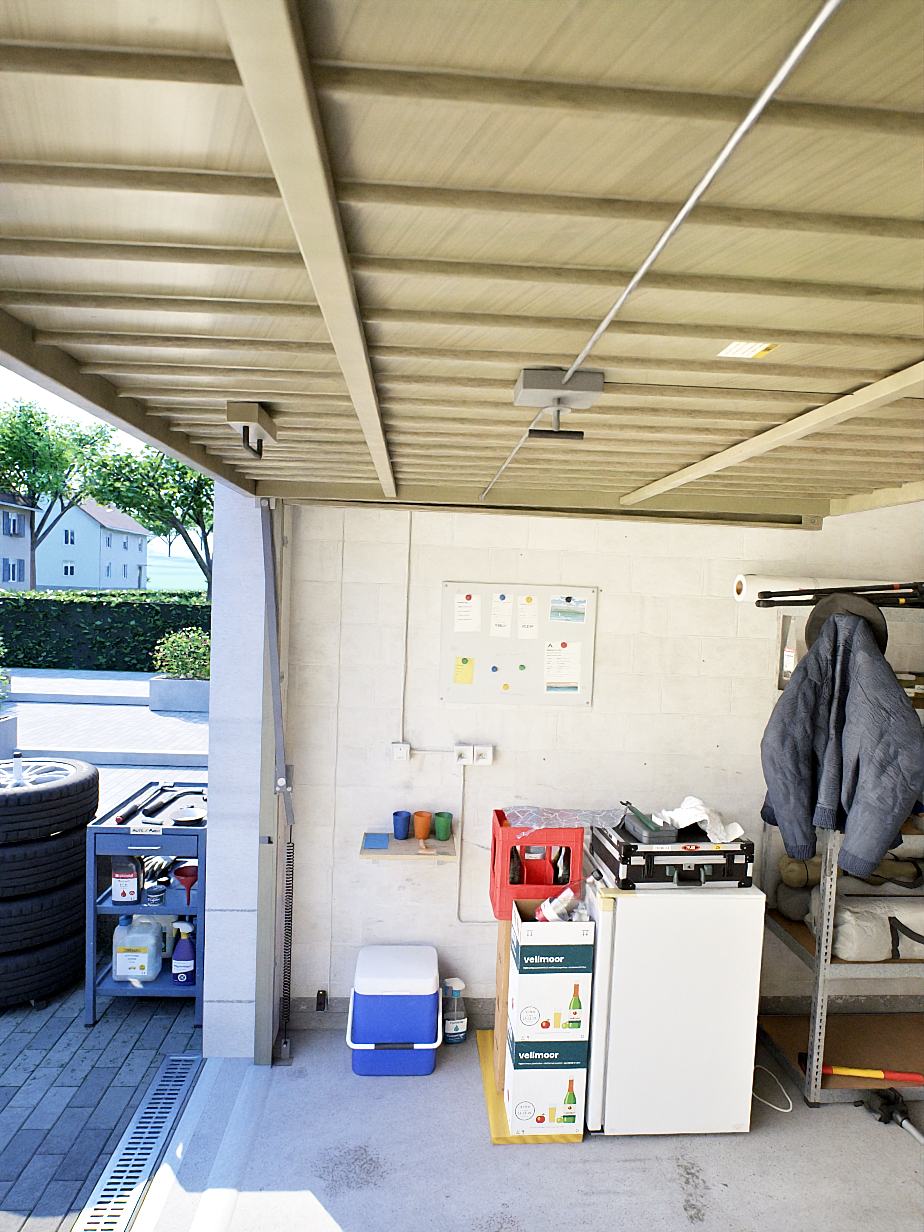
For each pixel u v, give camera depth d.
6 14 0.443
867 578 2.877
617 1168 2.179
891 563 2.881
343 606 2.735
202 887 2.761
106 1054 2.605
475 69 0.485
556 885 2.405
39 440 40.515
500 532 2.762
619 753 2.842
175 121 0.547
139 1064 2.561
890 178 0.598
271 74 0.433
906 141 0.522
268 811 2.534
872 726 2.240
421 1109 2.398
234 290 0.863
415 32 0.454
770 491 2.395
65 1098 2.374
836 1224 2.002
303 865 2.777
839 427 1.481
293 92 0.449
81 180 0.606
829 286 0.800
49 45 0.468
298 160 0.521
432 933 2.827
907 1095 2.500
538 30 0.450
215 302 0.889
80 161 0.601
